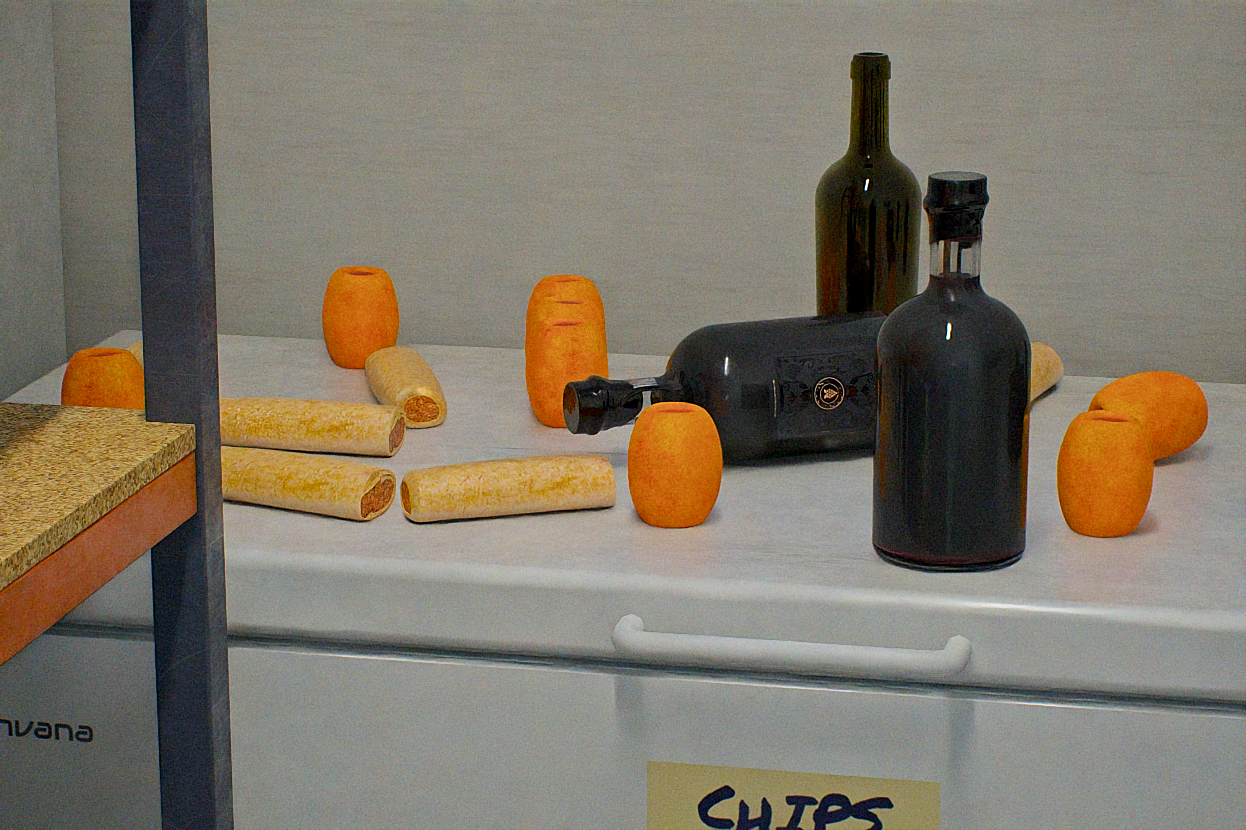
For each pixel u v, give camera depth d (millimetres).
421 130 2872
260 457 2303
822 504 2307
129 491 1903
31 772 2269
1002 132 2760
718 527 2250
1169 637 2062
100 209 2957
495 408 2586
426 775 2203
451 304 2906
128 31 2910
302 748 2219
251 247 2934
